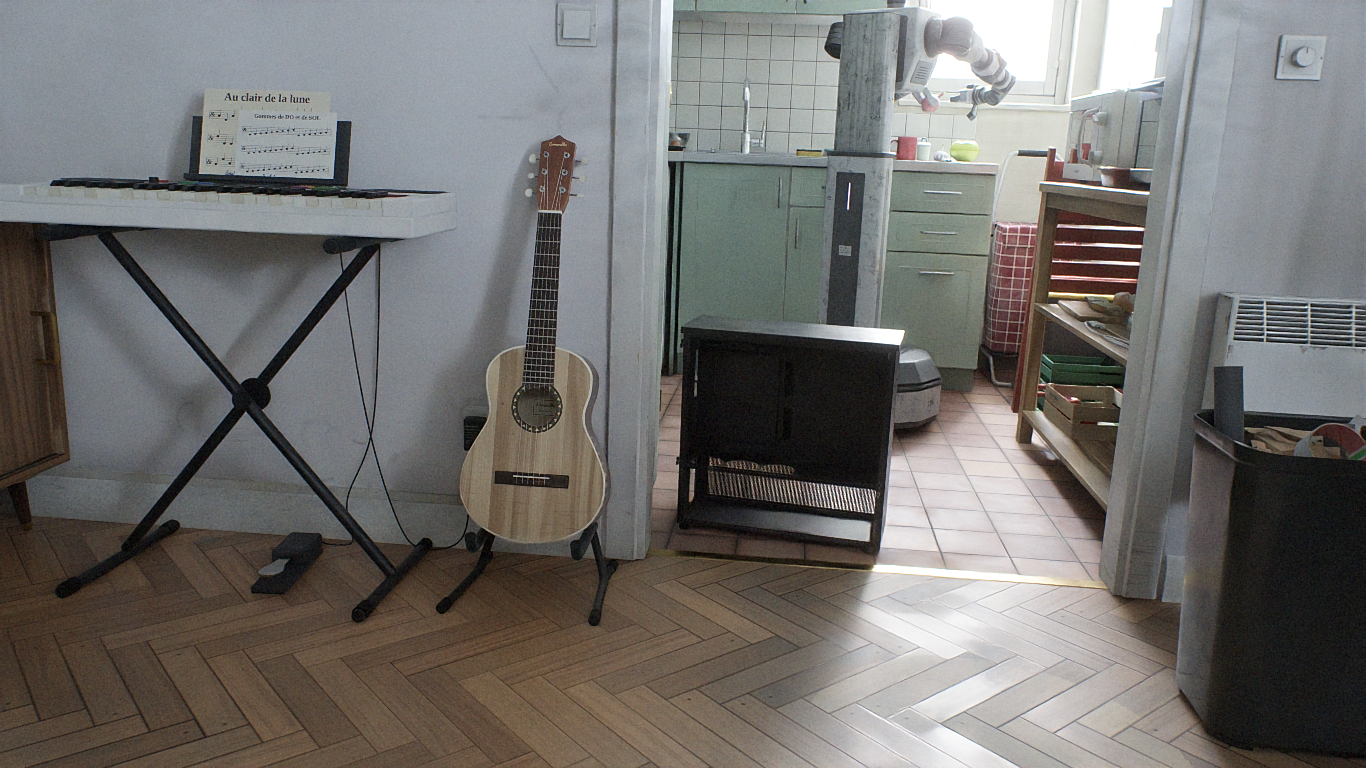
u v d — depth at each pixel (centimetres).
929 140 444.5
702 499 267.4
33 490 241.4
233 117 212.5
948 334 404.6
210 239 225.5
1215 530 165.2
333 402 230.7
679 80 449.6
